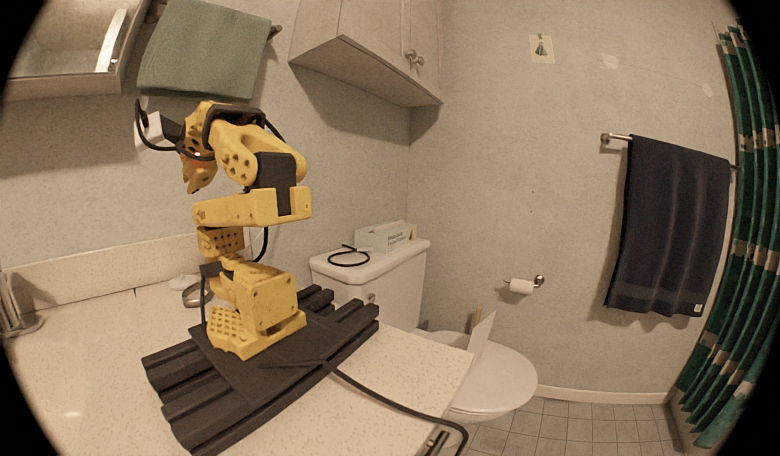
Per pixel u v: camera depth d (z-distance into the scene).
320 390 0.194
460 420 0.529
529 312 0.913
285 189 0.163
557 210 0.818
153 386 0.101
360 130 0.843
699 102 0.294
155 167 0.320
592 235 0.738
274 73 0.518
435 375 0.223
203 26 0.268
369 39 0.500
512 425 0.727
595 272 0.735
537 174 0.849
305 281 0.714
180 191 0.379
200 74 0.300
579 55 0.635
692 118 0.346
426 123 1.086
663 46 0.343
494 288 1.000
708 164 0.294
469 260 1.055
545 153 0.817
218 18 0.283
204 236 0.197
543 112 0.791
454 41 0.935
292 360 0.179
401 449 0.131
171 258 0.356
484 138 0.951
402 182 1.135
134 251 0.282
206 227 0.204
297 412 0.161
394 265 0.723
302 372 0.168
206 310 0.292
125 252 0.263
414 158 1.145
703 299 0.313
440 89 0.887
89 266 0.187
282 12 0.471
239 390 0.129
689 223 0.379
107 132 0.208
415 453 0.128
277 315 0.190
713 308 0.283
